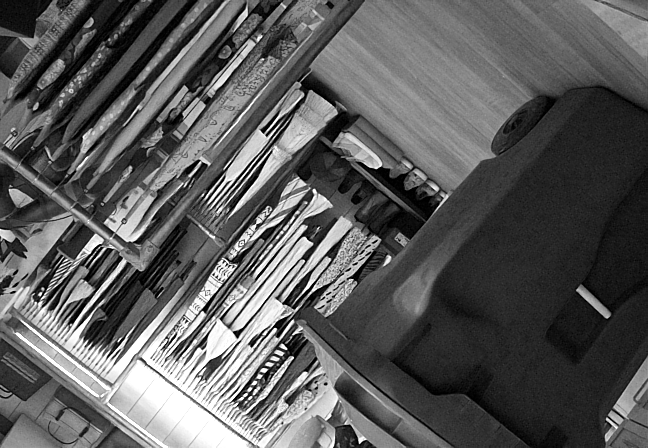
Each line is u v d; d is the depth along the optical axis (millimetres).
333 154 5302
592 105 2505
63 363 5370
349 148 5121
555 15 2344
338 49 4176
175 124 2213
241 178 5009
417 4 2968
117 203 3333
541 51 2618
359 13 3479
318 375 5137
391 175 5432
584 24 2274
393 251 5576
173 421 5528
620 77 2402
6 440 4743
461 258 2443
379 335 2465
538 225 2418
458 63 3216
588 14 2211
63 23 2096
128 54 2139
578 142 2475
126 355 5441
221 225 5144
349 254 5098
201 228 5148
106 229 2386
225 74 4635
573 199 2419
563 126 2517
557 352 2426
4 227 3419
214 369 5171
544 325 2400
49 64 2419
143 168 3300
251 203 5517
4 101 2210
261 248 4997
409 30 3259
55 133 3610
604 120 2479
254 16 2239
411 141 4826
